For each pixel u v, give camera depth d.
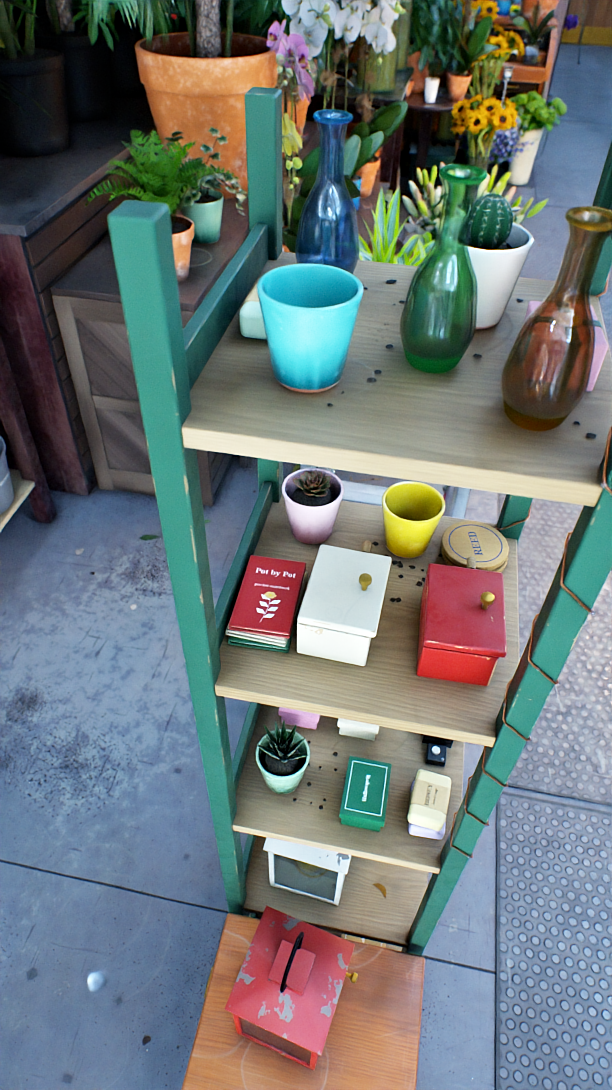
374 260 2.381
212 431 0.476
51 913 1.587
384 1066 1.008
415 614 0.777
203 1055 1.011
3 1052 1.402
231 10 2.357
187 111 2.406
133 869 1.661
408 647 0.744
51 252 2.086
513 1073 1.396
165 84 2.356
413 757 1.021
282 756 0.925
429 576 0.738
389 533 0.817
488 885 1.656
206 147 2.163
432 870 0.917
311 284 0.511
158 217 0.385
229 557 2.409
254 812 0.956
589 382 0.517
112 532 2.482
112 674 2.053
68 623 2.185
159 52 2.575
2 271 2.024
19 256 1.980
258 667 0.721
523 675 0.592
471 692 0.706
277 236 0.667
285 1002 0.891
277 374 0.511
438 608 0.706
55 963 1.516
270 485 0.877
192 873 1.658
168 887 1.634
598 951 1.557
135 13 1.860
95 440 2.479
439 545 0.857
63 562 2.371
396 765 1.012
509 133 4.576
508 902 1.626
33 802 1.771
